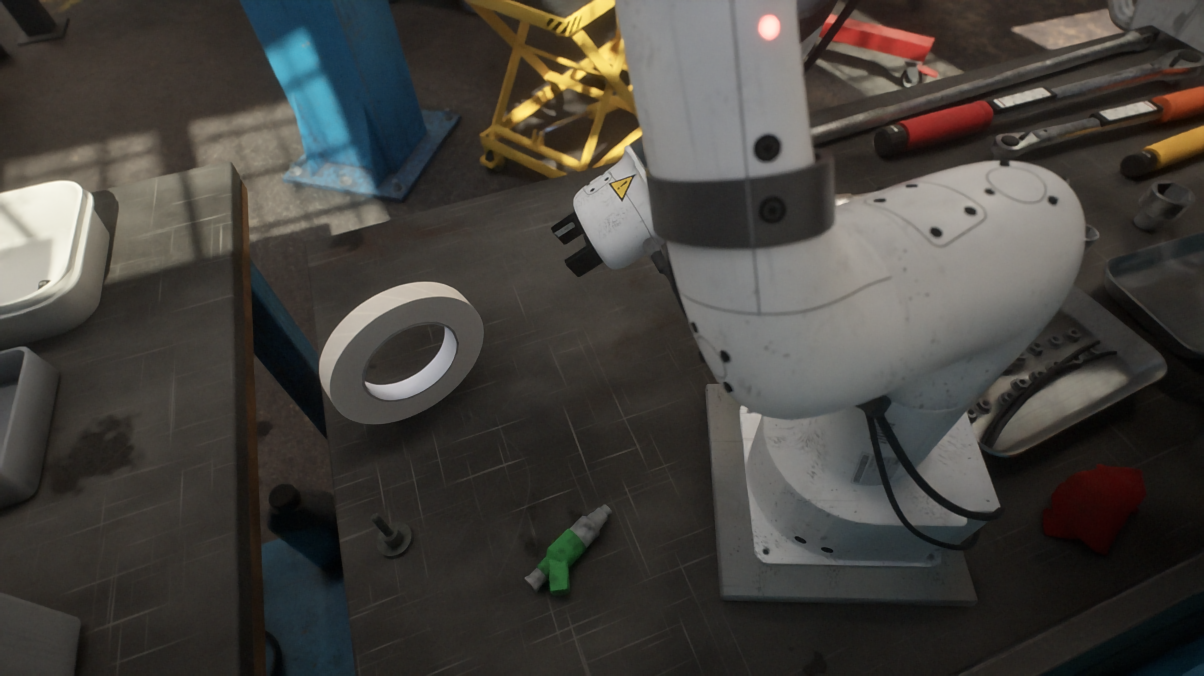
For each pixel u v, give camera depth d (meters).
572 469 0.489
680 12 0.173
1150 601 0.375
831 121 0.762
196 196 0.622
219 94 2.375
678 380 0.538
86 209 0.551
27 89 2.425
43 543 0.410
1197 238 0.594
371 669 0.406
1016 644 0.372
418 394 0.505
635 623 0.420
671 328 0.572
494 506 0.472
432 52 2.533
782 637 0.413
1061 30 2.546
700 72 0.177
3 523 0.419
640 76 0.201
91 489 0.433
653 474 0.485
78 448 0.452
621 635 0.416
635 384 0.536
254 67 2.490
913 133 0.695
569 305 0.591
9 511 0.424
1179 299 0.571
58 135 2.233
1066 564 0.438
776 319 0.203
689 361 0.550
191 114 2.297
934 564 0.424
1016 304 0.234
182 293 0.543
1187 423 0.503
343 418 0.521
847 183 0.691
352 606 0.430
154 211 0.609
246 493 0.445
